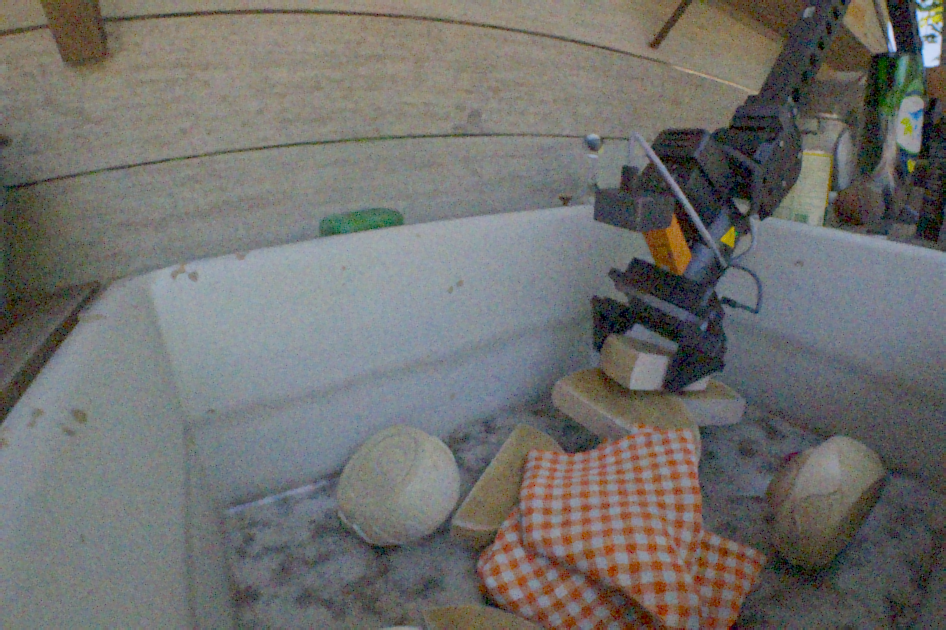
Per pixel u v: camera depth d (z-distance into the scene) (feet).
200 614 0.559
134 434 0.555
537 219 1.392
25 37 0.885
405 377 1.298
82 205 1.123
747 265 1.412
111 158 1.136
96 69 1.030
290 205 1.493
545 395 1.641
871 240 1.036
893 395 1.023
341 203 1.588
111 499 0.398
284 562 0.963
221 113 1.279
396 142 1.625
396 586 0.911
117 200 1.180
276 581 0.906
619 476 0.955
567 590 0.771
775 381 1.386
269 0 1.229
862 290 1.072
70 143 1.054
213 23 1.170
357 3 1.378
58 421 0.348
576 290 1.566
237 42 1.230
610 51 2.027
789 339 1.317
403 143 1.641
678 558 0.715
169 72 1.151
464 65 1.667
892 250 0.978
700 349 1.002
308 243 1.067
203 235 1.363
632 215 0.911
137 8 1.030
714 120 2.646
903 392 0.995
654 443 1.018
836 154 2.471
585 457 1.090
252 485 1.132
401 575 0.942
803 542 0.743
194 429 1.007
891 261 0.981
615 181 2.286
